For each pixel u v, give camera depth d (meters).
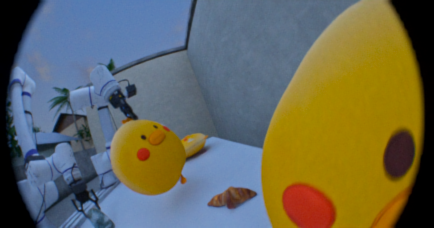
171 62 2.537
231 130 1.908
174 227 0.252
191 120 2.583
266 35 0.669
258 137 1.265
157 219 0.296
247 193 0.298
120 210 0.353
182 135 2.502
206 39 1.486
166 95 2.463
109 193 0.564
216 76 1.677
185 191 0.465
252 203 0.279
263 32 0.676
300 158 0.063
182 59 2.618
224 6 0.854
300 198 0.053
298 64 0.563
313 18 0.331
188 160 0.915
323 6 0.240
